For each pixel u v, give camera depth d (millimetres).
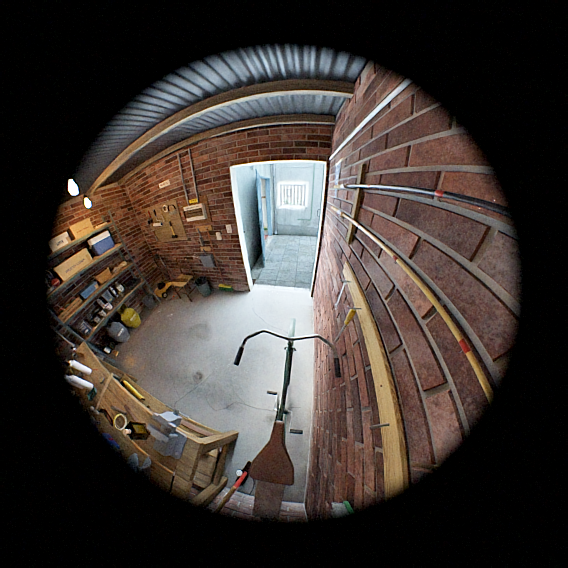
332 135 860
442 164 113
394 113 163
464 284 112
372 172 382
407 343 226
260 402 1110
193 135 846
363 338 447
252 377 1321
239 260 2055
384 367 269
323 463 412
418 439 102
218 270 2237
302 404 1094
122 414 287
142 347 1406
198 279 2264
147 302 1925
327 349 940
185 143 890
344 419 408
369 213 443
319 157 1061
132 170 995
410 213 231
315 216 4362
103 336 1136
